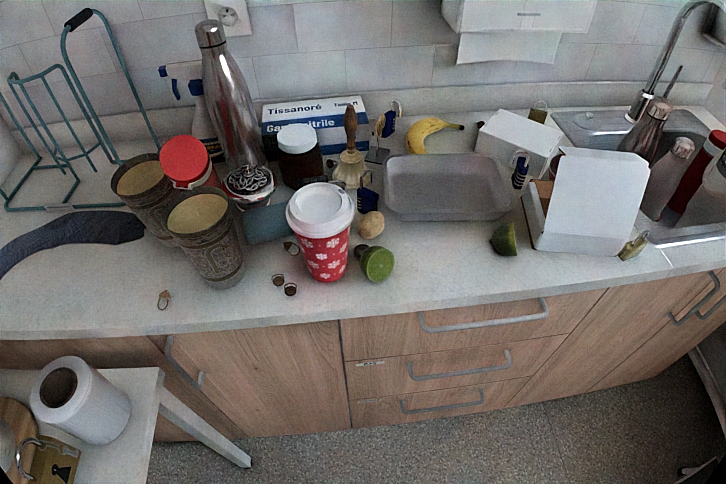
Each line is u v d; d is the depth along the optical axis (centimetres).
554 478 110.7
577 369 98.3
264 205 69.6
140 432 56.1
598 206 56.3
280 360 72.1
